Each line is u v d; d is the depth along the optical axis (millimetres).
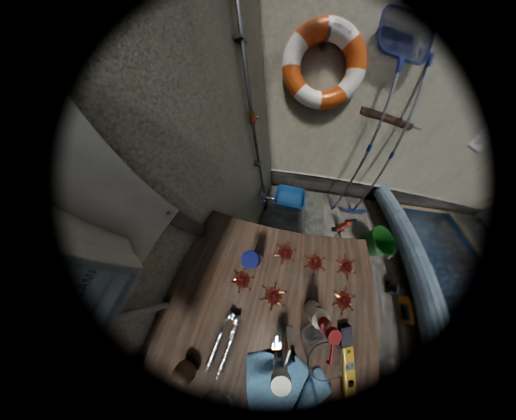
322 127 751
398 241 526
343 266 185
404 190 827
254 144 612
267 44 364
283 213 1214
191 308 118
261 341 85
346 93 416
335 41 237
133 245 77
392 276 465
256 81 472
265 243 257
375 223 933
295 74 428
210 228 291
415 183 683
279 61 447
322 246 235
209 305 132
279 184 1539
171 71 100
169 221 152
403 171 681
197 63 140
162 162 154
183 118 176
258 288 172
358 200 1241
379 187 993
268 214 1216
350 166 933
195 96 183
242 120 452
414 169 594
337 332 50
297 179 1359
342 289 146
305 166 1129
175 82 120
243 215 658
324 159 985
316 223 1074
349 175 1021
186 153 213
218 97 261
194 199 262
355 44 198
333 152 891
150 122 108
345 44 224
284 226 1083
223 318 116
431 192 612
